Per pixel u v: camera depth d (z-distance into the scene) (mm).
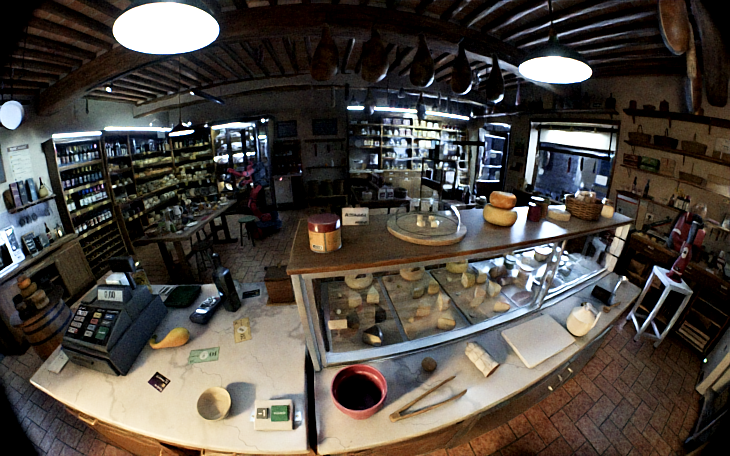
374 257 495
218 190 4730
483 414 609
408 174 5778
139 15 258
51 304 557
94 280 1781
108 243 2261
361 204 3043
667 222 1311
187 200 4407
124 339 420
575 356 744
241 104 4573
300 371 568
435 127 5674
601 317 670
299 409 451
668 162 1169
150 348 512
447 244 551
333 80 3706
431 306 987
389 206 3156
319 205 5721
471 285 1094
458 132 6071
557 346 586
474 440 880
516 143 4152
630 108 1540
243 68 2785
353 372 517
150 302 605
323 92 4949
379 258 490
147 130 3083
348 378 510
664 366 737
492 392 498
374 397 507
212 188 4737
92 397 245
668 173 1196
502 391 494
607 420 666
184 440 287
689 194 1006
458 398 500
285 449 343
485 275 1112
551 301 843
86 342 318
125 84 1804
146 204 3235
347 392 513
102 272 2034
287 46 2324
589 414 772
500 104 4371
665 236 1344
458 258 548
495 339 695
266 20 1384
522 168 4111
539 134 3523
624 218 840
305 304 512
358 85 3841
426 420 448
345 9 1514
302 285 502
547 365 539
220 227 3346
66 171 1422
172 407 356
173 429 300
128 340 436
